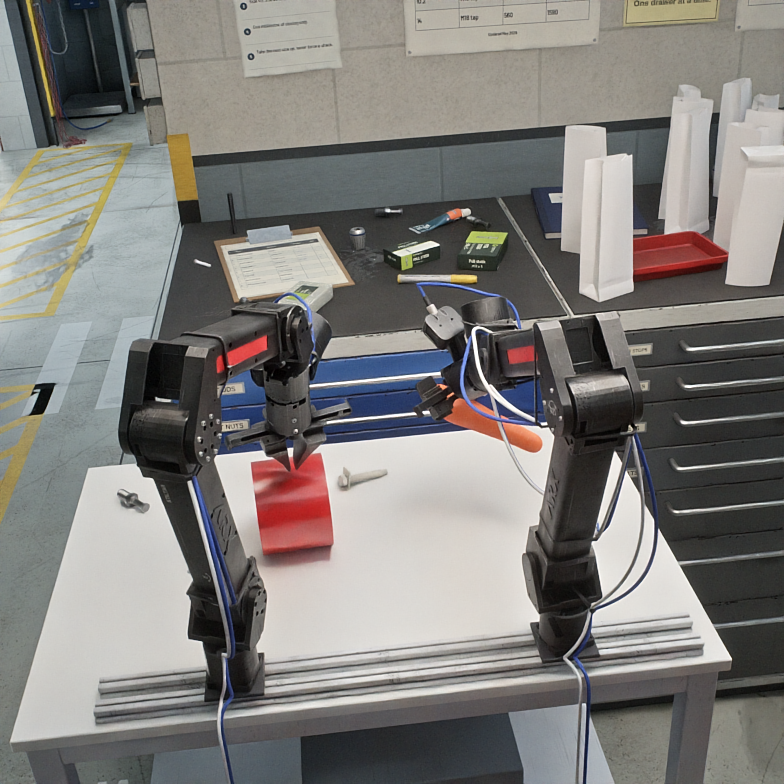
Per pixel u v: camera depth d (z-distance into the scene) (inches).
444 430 74.26
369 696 48.50
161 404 40.27
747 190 69.31
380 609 53.86
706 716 51.56
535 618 52.57
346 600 54.65
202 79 86.75
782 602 85.47
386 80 88.24
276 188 91.86
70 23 312.19
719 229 78.33
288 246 85.11
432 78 88.52
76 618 54.63
